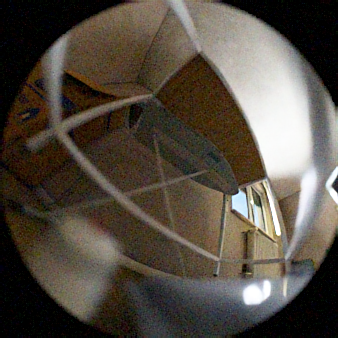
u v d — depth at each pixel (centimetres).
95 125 62.1
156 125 75.4
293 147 158.3
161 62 155.0
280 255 128.2
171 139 78.6
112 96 57.7
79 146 59.0
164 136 78.8
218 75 44.5
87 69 85.3
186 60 43.9
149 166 91.8
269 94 126.5
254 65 107.0
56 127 19.7
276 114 141.5
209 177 89.5
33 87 26.1
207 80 50.3
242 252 89.0
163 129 75.8
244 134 63.3
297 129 133.8
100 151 74.6
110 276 22.4
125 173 77.0
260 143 192.6
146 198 75.3
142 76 184.1
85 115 28.9
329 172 5.0
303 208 10.8
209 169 84.1
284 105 123.6
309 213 9.0
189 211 87.3
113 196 29.9
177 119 70.1
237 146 70.9
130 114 76.7
